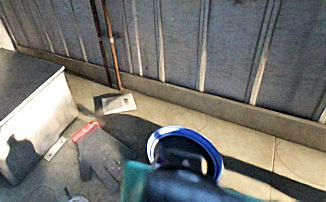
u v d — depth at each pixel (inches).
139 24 26.81
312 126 19.45
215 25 20.83
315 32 16.45
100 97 34.52
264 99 21.69
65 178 24.76
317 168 19.16
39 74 28.12
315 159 19.77
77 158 26.48
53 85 26.98
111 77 35.49
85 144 26.92
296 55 18.00
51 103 27.30
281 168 19.91
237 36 20.08
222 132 24.10
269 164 20.41
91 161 24.84
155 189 3.97
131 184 7.91
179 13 22.55
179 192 3.86
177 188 3.95
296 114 20.55
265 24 18.04
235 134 23.54
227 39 20.81
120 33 29.82
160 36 25.52
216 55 22.40
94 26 32.62
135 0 25.27
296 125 20.30
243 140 22.80
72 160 26.45
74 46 39.22
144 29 26.72
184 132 24.73
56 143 29.18
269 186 19.05
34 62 31.35
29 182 25.62
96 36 33.59
